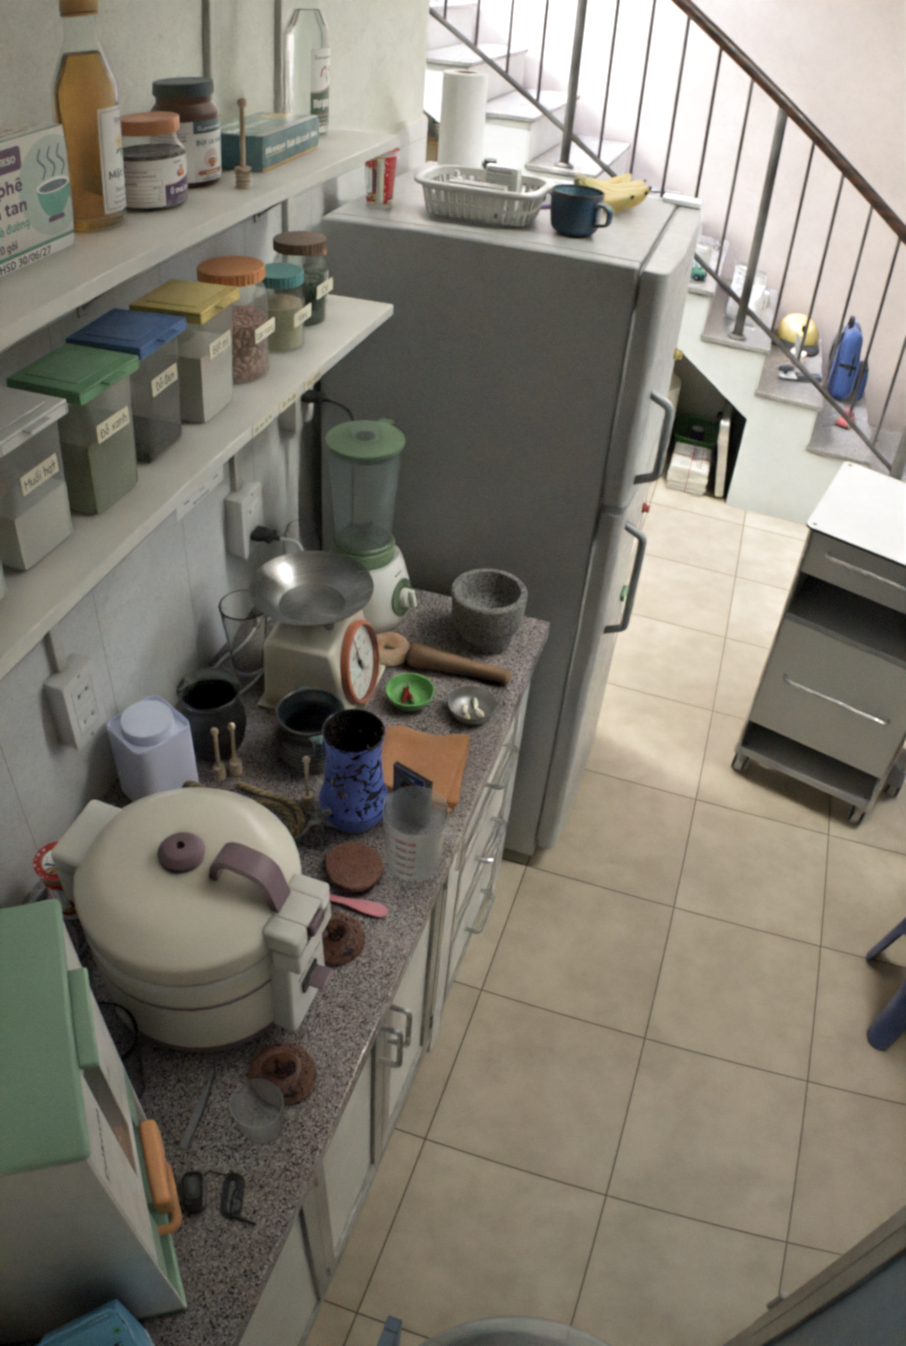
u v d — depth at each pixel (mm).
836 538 2241
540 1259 1747
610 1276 1723
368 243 1654
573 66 3190
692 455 4131
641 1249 1768
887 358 4241
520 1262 1741
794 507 3947
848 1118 2001
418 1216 1805
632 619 3383
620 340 1622
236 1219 1030
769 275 4203
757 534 3888
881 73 3501
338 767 1401
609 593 1965
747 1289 1702
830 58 3536
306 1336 1520
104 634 1420
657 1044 2144
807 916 2444
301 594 1663
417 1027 1869
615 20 3053
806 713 2575
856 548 2225
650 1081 2069
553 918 2407
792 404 3673
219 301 1140
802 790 2798
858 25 3413
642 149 4040
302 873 1443
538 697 2172
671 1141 1957
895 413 4384
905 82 3488
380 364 1797
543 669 2119
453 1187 1858
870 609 2489
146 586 1506
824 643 2433
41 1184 640
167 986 1054
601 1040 2147
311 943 1113
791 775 2712
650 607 3445
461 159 1895
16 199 810
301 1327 1494
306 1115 1149
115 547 997
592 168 3470
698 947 2358
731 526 3919
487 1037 2138
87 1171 646
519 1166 1902
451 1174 1880
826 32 3476
